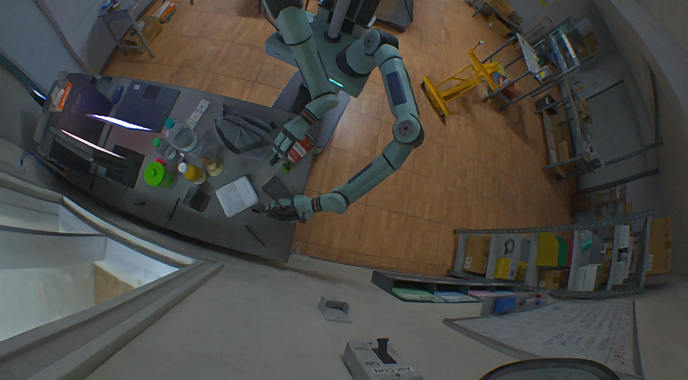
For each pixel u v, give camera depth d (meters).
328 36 0.952
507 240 1.544
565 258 1.112
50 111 0.402
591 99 2.530
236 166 0.954
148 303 0.263
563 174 2.553
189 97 0.949
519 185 2.404
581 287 0.682
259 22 1.941
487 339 0.383
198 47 1.749
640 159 1.025
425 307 0.733
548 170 2.705
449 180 2.105
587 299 0.621
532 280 1.090
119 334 0.141
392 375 0.225
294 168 1.013
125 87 0.862
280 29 0.513
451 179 2.114
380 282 1.007
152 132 0.877
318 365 0.280
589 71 2.435
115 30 1.296
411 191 1.978
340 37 0.981
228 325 0.331
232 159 0.954
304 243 1.689
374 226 1.840
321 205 0.832
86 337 0.091
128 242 0.559
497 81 2.306
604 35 1.186
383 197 1.903
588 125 2.714
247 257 1.008
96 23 0.921
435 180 2.062
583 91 2.786
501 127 2.492
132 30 1.344
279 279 0.770
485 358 0.313
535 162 2.609
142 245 0.573
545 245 1.091
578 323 0.320
